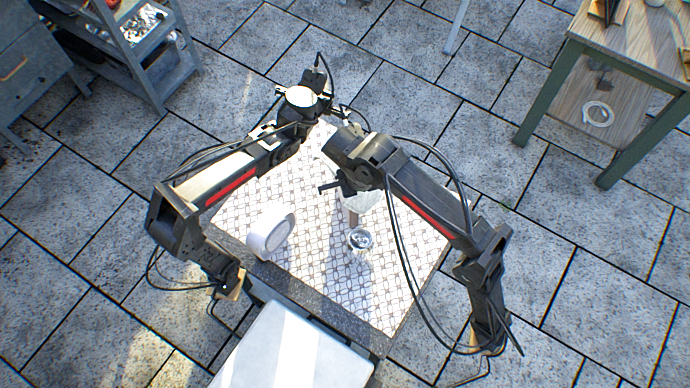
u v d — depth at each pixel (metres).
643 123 2.313
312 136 1.398
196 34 2.535
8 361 1.848
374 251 1.255
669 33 1.610
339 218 1.293
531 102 2.361
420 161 2.224
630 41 1.594
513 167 2.211
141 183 2.171
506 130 2.293
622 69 1.656
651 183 2.177
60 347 1.872
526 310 1.939
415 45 2.507
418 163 2.218
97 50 2.170
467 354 0.879
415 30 2.550
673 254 2.037
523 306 1.945
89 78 2.417
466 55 2.480
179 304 1.945
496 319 0.997
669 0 1.675
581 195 2.152
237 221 1.288
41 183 2.171
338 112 1.092
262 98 2.365
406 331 1.904
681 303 1.965
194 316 1.926
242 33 2.539
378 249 1.257
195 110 2.336
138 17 2.080
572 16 2.599
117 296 1.957
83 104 2.351
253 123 2.305
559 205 2.131
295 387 1.126
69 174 2.190
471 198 2.144
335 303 1.199
